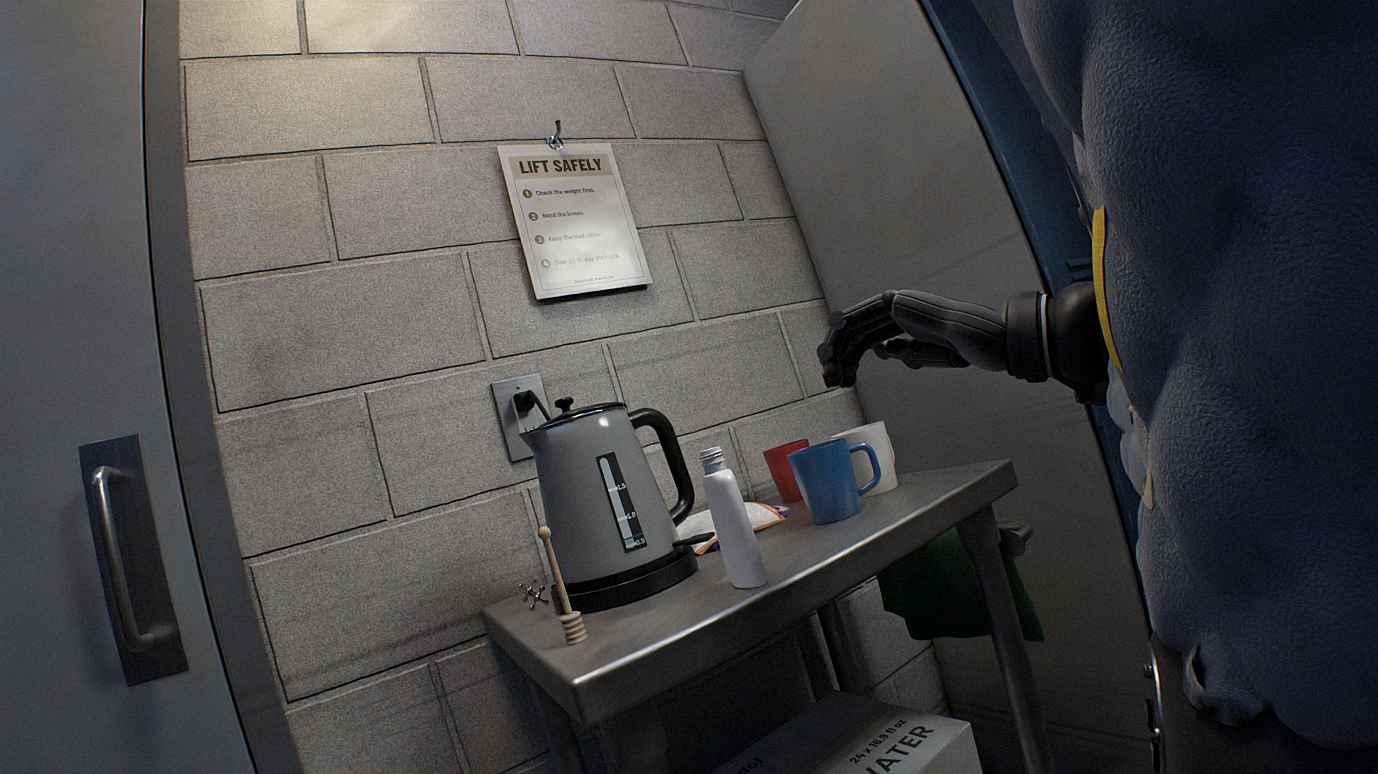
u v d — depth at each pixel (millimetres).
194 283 740
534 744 798
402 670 748
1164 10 76
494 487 870
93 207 689
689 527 822
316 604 721
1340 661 75
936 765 659
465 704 772
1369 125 59
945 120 930
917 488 722
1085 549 859
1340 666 75
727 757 923
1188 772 107
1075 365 352
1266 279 74
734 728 942
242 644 663
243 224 789
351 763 687
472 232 953
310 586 723
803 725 847
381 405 824
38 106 672
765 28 1449
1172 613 113
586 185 1055
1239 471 86
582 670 428
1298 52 63
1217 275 84
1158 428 104
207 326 737
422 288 893
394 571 777
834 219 1197
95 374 653
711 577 608
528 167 1010
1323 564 77
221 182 785
